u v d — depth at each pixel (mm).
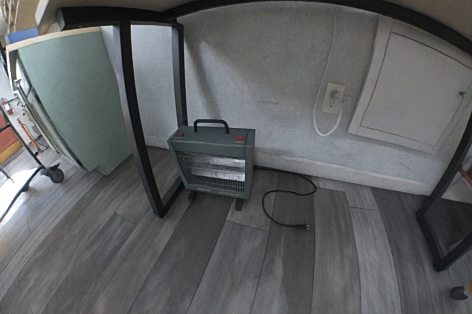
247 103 583
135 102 349
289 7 309
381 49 262
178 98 543
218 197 634
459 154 208
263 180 692
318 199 577
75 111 531
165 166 819
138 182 729
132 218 556
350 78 374
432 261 232
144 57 572
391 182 517
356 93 394
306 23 324
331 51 335
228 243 475
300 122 552
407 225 382
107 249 438
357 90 386
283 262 405
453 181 278
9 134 1299
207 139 450
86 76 534
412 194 486
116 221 541
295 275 367
